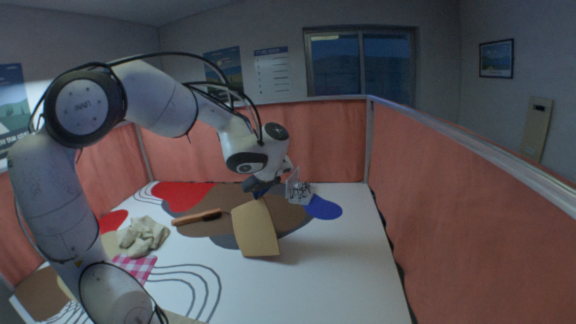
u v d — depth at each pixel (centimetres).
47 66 91.3
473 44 140.3
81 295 22.1
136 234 88.4
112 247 84.5
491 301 20.5
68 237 20.3
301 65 201.3
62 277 22.5
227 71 214.9
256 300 61.7
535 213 16.0
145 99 29.6
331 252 80.0
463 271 30.3
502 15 94.5
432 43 167.6
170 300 60.2
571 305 8.2
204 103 45.7
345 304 57.1
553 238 12.6
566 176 63.2
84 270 24.4
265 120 129.6
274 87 213.7
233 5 186.8
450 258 35.6
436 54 170.8
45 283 54.5
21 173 15.3
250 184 68.5
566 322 8.1
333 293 61.8
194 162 148.8
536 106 83.5
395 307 52.4
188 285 67.2
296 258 79.0
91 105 18.8
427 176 50.1
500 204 22.8
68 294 53.1
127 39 164.8
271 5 182.2
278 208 114.2
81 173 98.1
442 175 43.0
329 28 194.0
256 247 79.6
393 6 162.3
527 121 91.6
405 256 64.0
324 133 126.6
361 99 115.1
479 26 124.9
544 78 73.1
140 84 28.3
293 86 210.6
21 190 15.4
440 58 171.2
